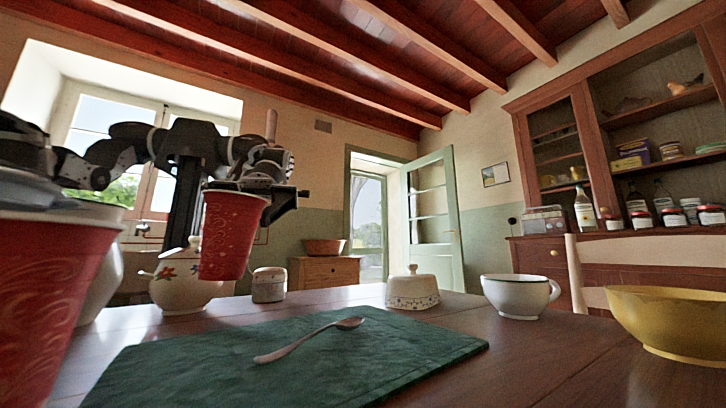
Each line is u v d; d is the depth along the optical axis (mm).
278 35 1886
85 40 1726
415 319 308
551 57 1911
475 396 152
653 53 1425
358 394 148
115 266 328
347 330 254
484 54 2079
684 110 1364
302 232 2299
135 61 1860
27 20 1583
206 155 657
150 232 1704
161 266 354
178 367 184
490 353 215
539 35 1841
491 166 2370
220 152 688
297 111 2525
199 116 2392
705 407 140
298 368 181
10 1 1518
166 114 2241
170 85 2026
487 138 2466
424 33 1739
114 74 1897
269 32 1859
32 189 163
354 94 2360
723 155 1159
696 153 1311
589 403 144
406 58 2119
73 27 1654
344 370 178
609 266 1244
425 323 291
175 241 617
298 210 2320
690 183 1317
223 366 185
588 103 1571
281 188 384
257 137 732
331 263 1963
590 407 141
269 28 1826
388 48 2013
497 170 2319
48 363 97
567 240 702
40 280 91
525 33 1697
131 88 2061
